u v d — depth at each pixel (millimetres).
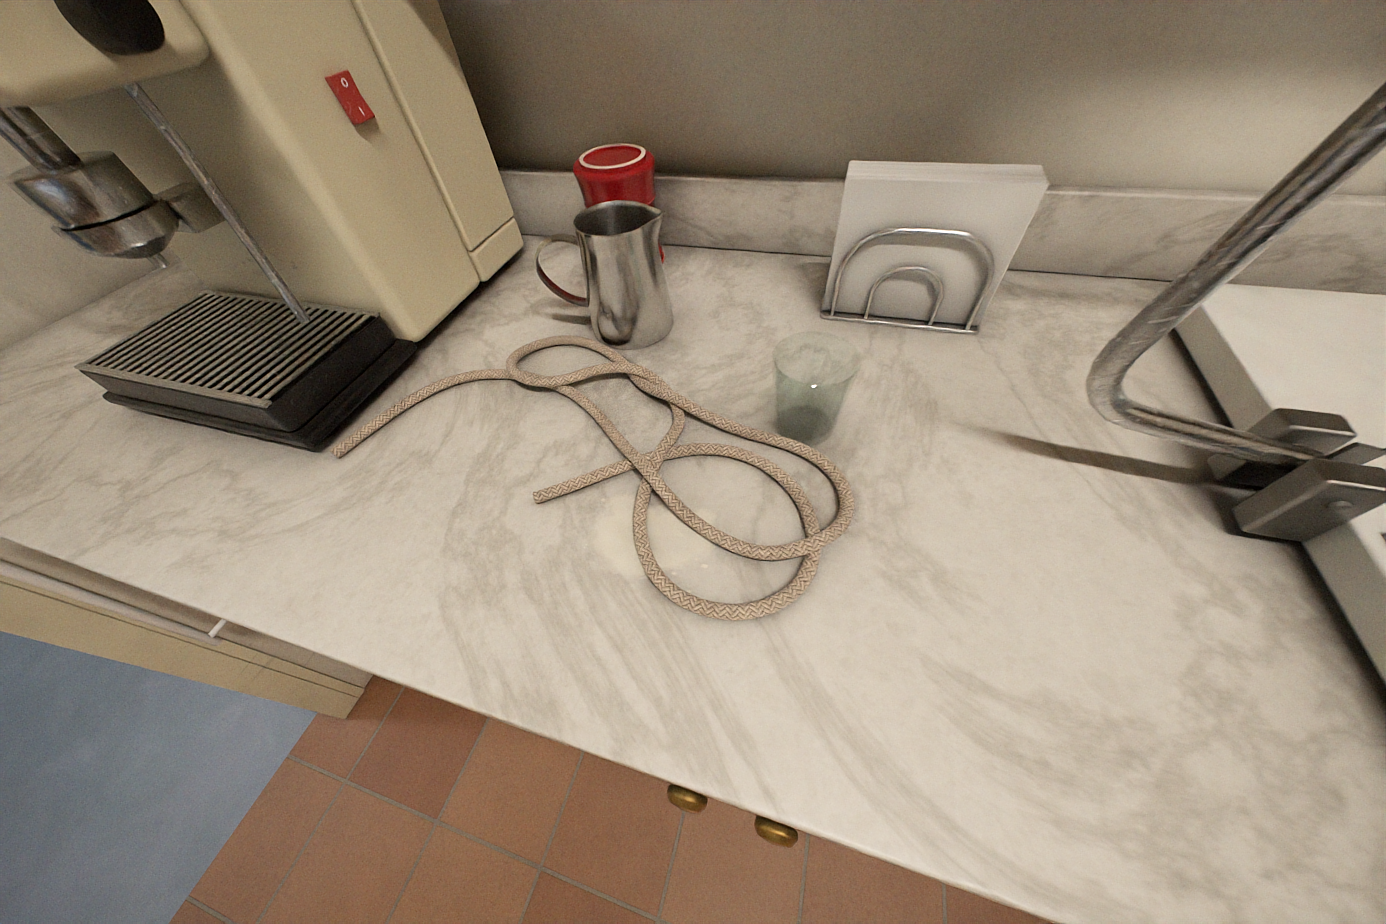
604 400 407
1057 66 380
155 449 408
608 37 452
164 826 977
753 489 334
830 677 251
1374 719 222
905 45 396
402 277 424
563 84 494
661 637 271
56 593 612
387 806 971
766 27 413
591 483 343
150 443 414
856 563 292
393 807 969
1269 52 343
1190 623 255
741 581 290
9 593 574
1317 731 221
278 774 1023
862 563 292
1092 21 356
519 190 582
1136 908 188
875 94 427
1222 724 225
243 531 343
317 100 332
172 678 1177
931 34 387
